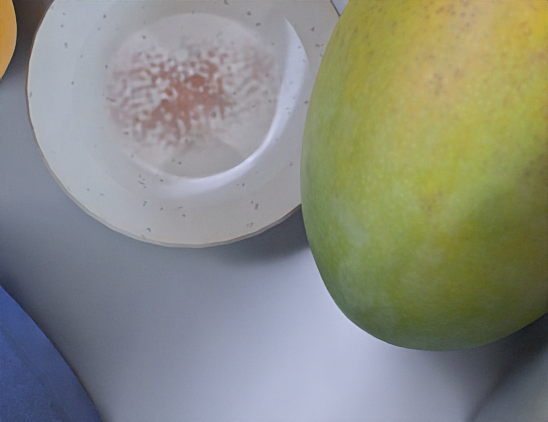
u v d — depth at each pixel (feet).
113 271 1.856
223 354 1.836
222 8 1.907
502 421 1.579
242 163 1.865
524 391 1.582
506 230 1.521
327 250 1.613
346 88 1.560
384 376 1.835
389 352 1.842
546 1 1.496
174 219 1.822
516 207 1.510
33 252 1.859
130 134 1.870
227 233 1.806
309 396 1.828
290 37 1.891
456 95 1.488
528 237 1.532
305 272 1.862
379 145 1.523
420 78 1.504
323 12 1.874
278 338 1.843
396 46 1.526
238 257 1.864
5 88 1.905
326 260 1.622
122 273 1.856
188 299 1.850
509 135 1.484
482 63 1.485
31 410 1.805
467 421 1.812
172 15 1.906
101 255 1.860
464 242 1.525
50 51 1.858
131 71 1.886
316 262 1.661
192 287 1.854
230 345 1.839
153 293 1.851
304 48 1.885
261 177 1.851
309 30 1.882
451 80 1.491
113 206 1.817
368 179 1.535
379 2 1.567
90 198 1.814
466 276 1.551
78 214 1.871
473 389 1.833
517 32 1.486
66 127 1.847
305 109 1.870
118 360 1.831
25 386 1.811
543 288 1.590
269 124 1.877
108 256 1.860
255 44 1.900
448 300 1.575
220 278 1.857
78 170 1.829
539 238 1.537
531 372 1.630
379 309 1.605
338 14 1.866
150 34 1.900
